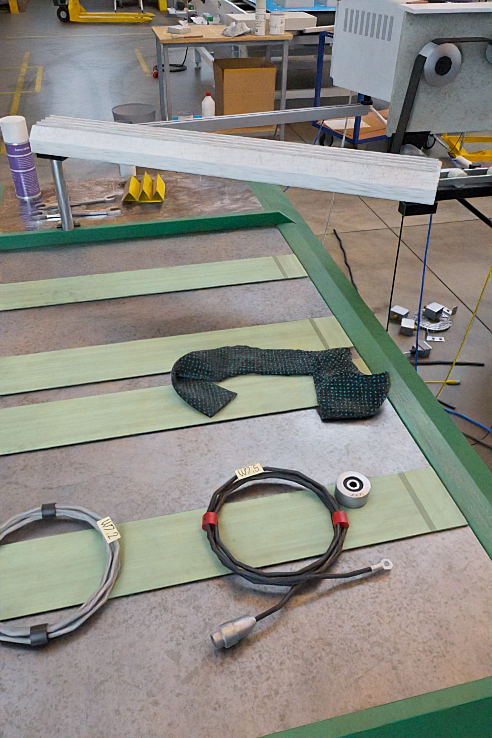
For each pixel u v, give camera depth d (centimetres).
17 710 64.3
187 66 668.6
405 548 80.9
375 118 448.3
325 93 493.5
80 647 69.7
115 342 117.6
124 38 796.6
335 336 119.4
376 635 71.3
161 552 79.5
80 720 63.6
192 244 151.3
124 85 597.7
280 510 85.2
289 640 70.7
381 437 97.6
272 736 59.5
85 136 128.2
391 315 268.6
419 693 66.1
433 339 256.5
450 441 97.9
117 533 79.1
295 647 70.0
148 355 113.7
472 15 134.1
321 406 101.8
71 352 114.2
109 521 80.6
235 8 447.1
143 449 94.9
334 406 101.2
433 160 115.5
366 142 412.0
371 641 70.7
